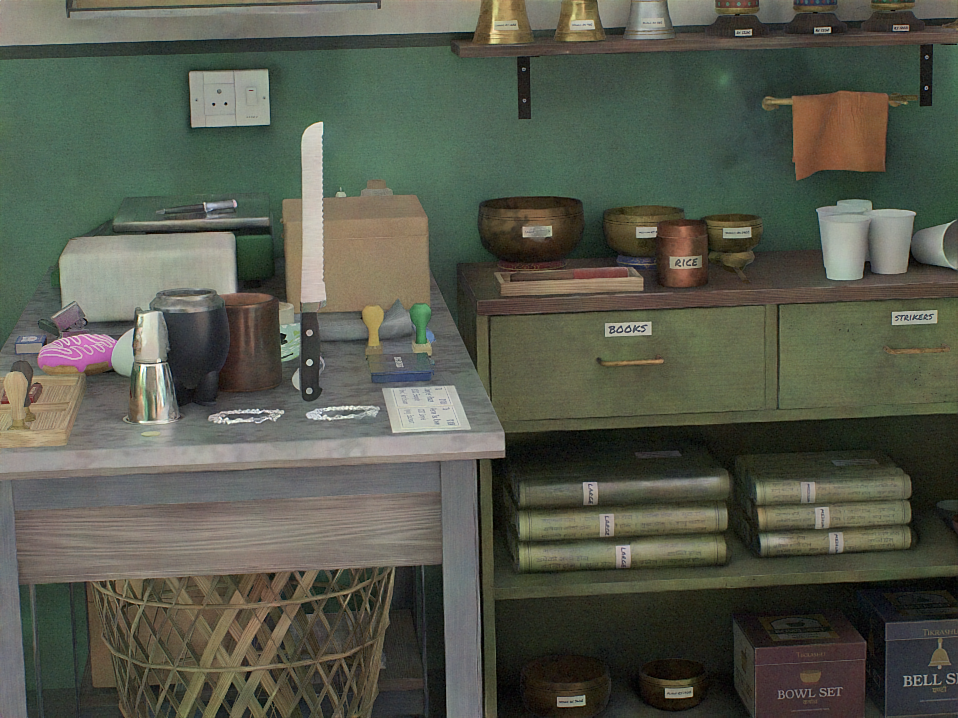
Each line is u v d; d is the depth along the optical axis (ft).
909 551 12.097
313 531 8.435
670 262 11.468
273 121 12.189
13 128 12.073
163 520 8.376
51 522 8.340
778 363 11.531
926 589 12.650
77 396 8.710
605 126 12.353
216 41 12.081
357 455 8.199
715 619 12.908
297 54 12.132
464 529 8.359
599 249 12.480
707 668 12.961
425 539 8.479
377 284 10.643
